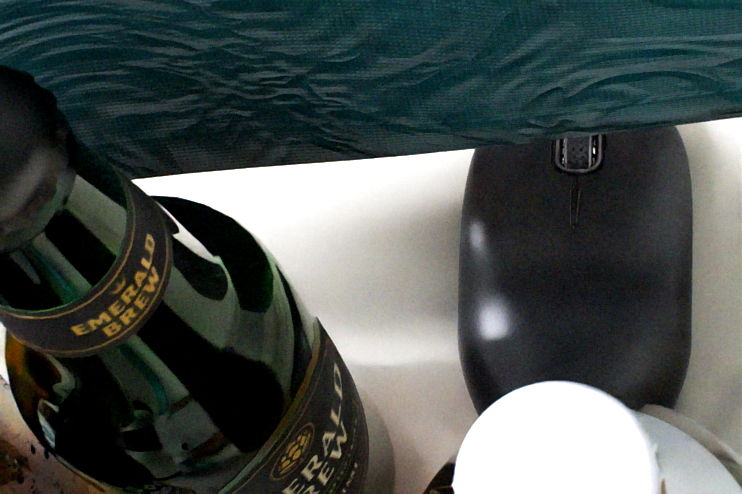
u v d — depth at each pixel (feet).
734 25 1.209
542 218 1.610
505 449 0.857
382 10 1.239
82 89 1.332
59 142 0.949
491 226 1.618
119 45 1.291
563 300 1.575
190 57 1.302
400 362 1.670
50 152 0.938
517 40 1.235
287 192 1.737
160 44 1.290
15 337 1.105
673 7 1.183
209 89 1.332
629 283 1.573
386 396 1.663
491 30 1.231
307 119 1.356
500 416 0.862
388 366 1.671
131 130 1.373
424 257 1.697
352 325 1.688
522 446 0.856
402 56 1.277
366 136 1.369
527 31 1.223
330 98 1.332
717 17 1.198
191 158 1.401
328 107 1.341
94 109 1.352
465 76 1.284
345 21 1.255
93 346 1.086
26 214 0.938
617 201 1.610
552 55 1.246
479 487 0.853
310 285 1.706
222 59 1.303
